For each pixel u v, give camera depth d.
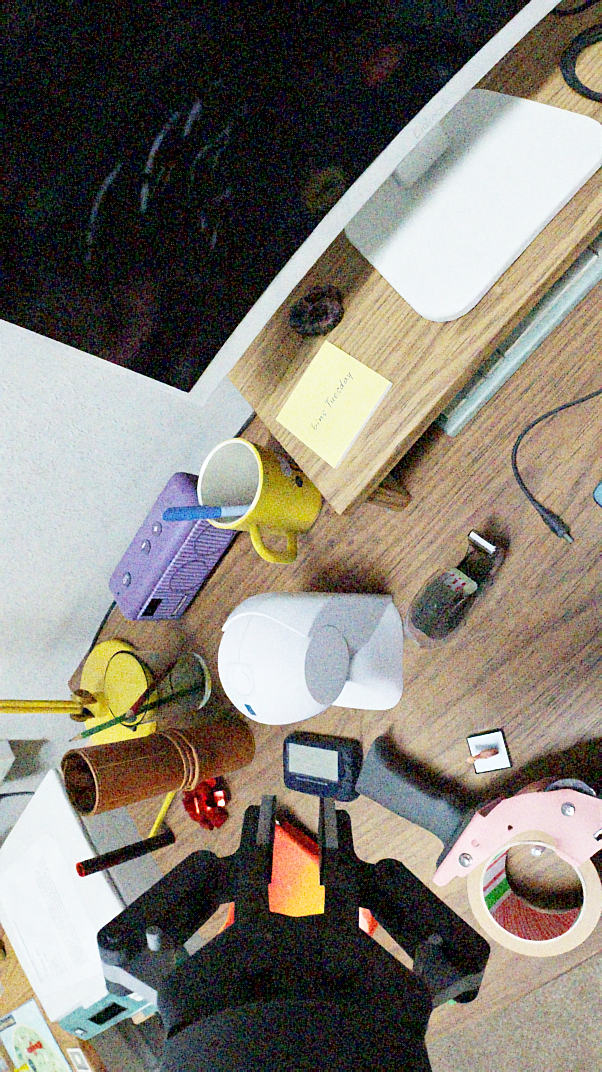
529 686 0.429
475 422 0.485
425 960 0.156
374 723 0.482
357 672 0.430
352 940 0.147
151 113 0.216
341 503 0.413
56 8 0.156
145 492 0.616
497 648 0.446
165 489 0.531
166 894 0.158
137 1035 1.310
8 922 0.670
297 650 0.372
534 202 0.367
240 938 0.140
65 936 0.596
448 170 0.404
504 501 0.463
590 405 0.443
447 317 0.387
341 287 0.447
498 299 0.383
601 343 0.446
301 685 0.369
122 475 0.575
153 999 0.126
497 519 0.463
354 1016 0.107
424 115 0.313
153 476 0.609
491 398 0.482
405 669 0.478
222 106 0.235
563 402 0.454
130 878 0.596
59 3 0.155
